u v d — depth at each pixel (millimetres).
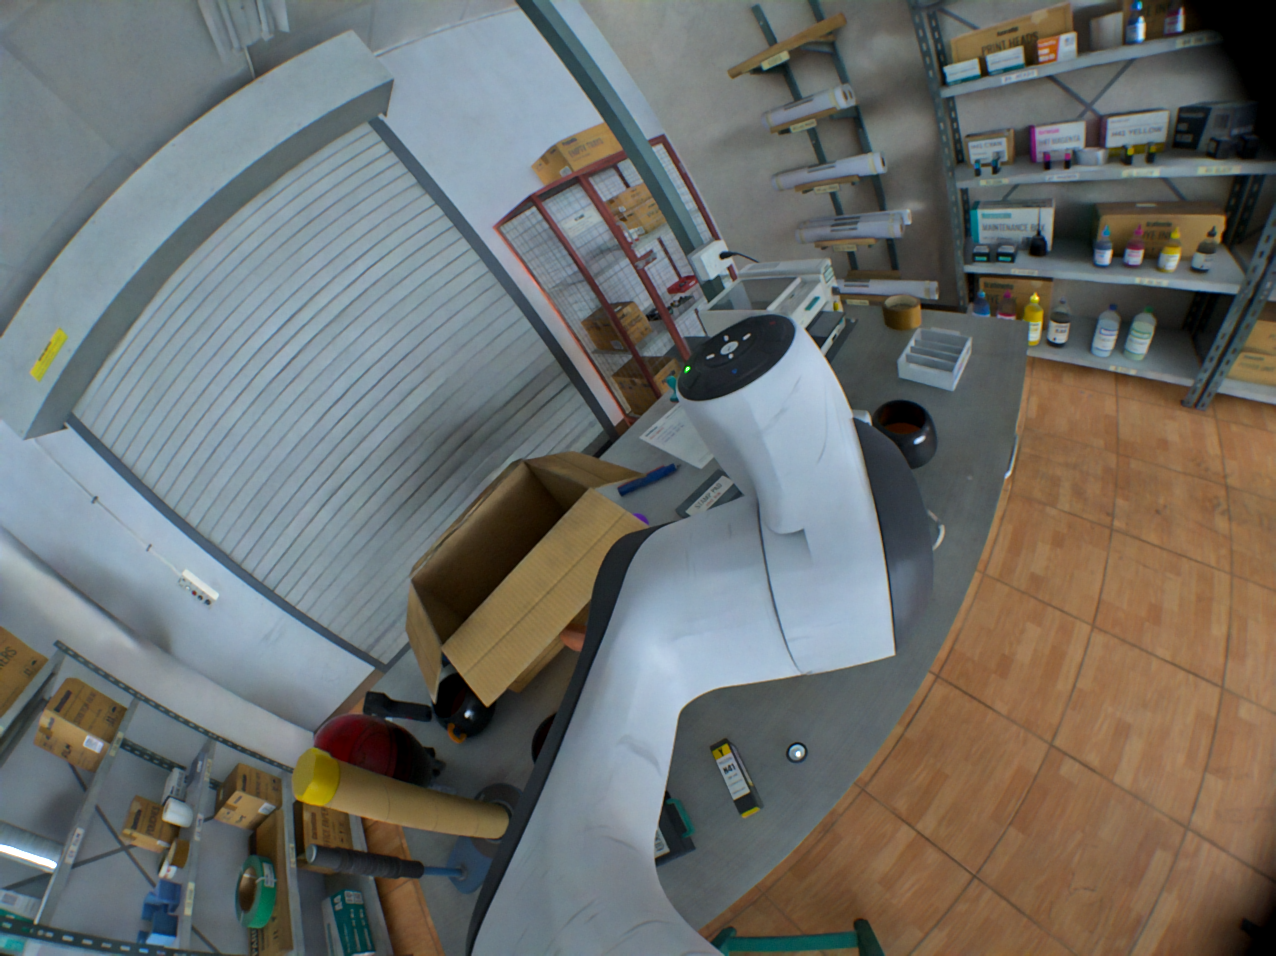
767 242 2081
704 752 382
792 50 750
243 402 1394
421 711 637
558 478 623
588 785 114
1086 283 625
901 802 606
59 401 795
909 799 597
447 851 442
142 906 510
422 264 1575
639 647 171
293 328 1399
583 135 1324
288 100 783
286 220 1183
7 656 498
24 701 473
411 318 1650
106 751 691
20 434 668
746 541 153
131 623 1353
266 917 717
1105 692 361
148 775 920
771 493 143
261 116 766
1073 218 528
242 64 594
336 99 868
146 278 857
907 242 1300
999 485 313
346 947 821
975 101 538
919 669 286
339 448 1703
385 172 1293
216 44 419
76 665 911
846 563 117
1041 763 408
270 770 1578
